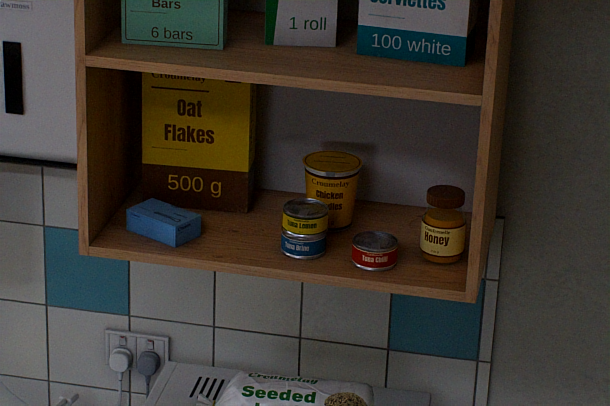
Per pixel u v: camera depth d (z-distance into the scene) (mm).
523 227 2595
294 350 2759
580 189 2550
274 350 2767
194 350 2801
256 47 2359
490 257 2617
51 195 2741
